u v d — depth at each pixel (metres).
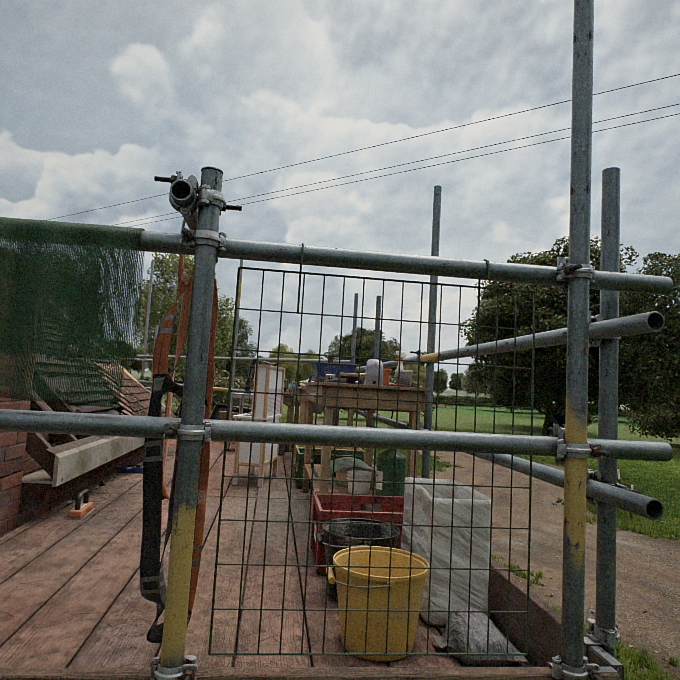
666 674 6.662
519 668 1.272
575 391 1.271
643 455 1.336
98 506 3.339
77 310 1.260
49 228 1.207
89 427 1.183
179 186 1.196
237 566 2.403
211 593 2.084
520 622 1.776
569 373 1.287
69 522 2.947
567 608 1.233
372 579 1.615
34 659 1.534
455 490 2.361
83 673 1.144
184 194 1.249
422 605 1.934
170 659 1.111
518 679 1.244
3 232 1.198
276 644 1.706
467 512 1.949
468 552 1.936
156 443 1.332
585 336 1.281
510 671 1.256
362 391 2.885
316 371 3.983
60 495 3.592
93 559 2.386
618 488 1.334
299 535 2.956
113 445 3.944
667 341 41.372
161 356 1.350
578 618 1.222
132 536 2.759
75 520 2.993
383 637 1.626
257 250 1.260
